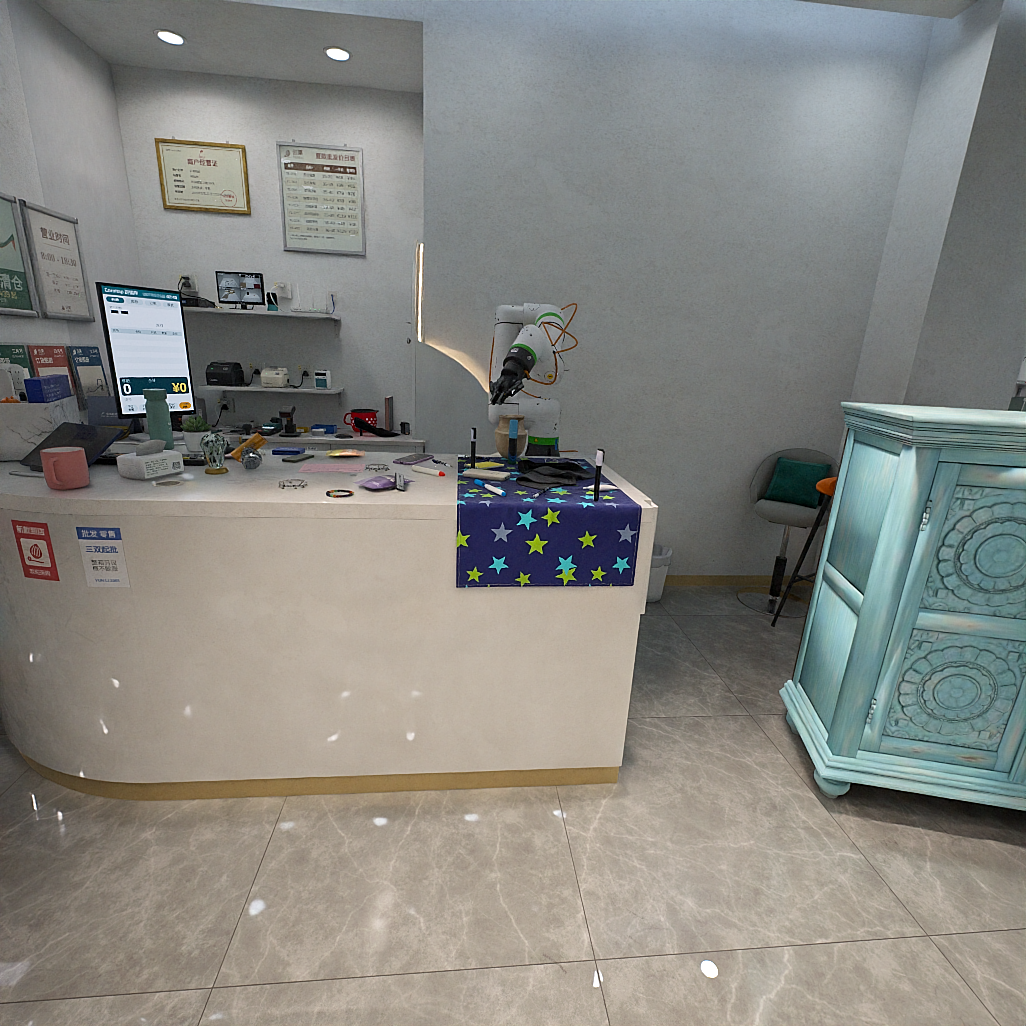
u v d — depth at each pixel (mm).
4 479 1381
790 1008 1096
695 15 2336
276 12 2233
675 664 2327
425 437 2704
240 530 1300
